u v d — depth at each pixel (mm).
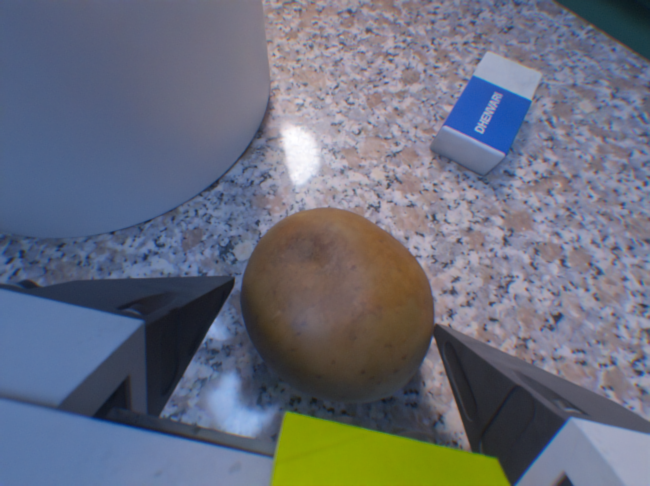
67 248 176
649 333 167
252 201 191
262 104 202
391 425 147
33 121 97
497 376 81
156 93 117
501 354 98
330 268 105
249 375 154
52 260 174
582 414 65
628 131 220
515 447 70
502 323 167
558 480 59
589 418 63
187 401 149
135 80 108
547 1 275
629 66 246
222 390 151
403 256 113
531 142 214
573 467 56
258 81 183
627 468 50
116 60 98
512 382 76
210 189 193
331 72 235
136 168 139
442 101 227
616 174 206
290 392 151
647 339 165
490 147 181
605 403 75
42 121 99
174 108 129
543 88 234
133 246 178
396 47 247
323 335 98
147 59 106
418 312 104
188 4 106
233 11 131
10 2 73
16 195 124
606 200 198
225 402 149
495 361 89
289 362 101
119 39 95
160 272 173
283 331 102
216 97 146
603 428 58
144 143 131
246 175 198
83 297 66
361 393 102
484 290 173
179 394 150
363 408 150
